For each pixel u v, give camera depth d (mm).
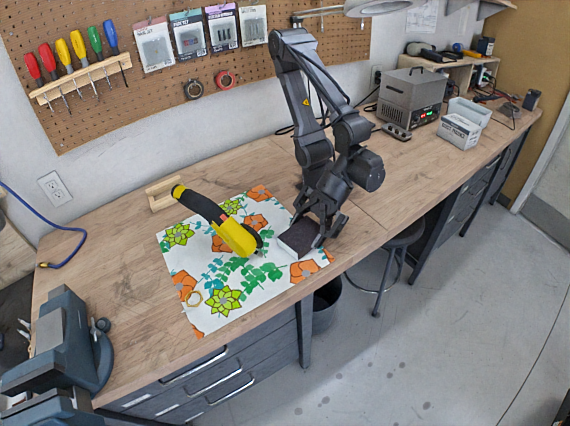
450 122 895
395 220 662
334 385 1134
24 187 585
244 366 788
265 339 738
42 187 620
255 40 733
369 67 1091
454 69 1321
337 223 558
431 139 956
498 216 1828
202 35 638
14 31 356
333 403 1072
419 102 924
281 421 1025
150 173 835
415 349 1216
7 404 386
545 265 1448
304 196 639
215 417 1039
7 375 243
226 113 870
